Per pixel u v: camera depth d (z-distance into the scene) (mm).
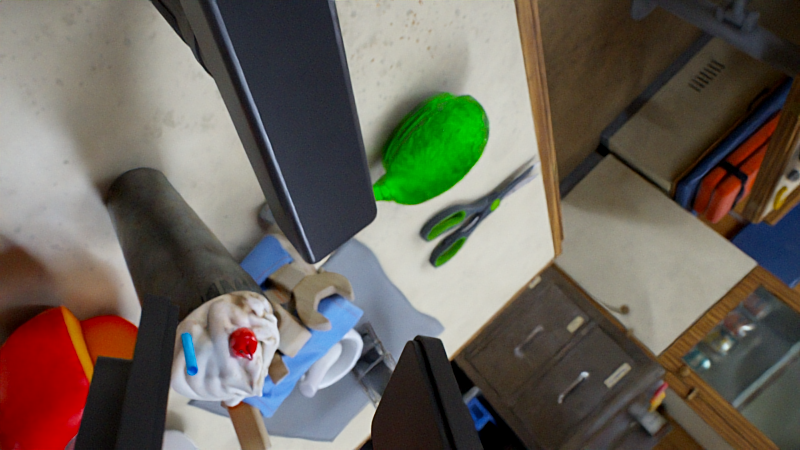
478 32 630
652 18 2263
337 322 617
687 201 2455
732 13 1886
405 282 886
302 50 247
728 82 2434
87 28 405
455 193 808
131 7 412
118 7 407
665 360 2239
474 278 1016
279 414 919
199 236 439
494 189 862
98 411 100
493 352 2286
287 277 597
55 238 495
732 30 1917
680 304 2281
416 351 126
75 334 519
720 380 2426
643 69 2477
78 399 466
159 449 91
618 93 2486
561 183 2699
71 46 406
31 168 445
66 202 479
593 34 2105
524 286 1174
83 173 472
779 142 1682
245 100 248
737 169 2311
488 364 2278
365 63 567
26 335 487
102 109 447
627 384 2051
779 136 1666
